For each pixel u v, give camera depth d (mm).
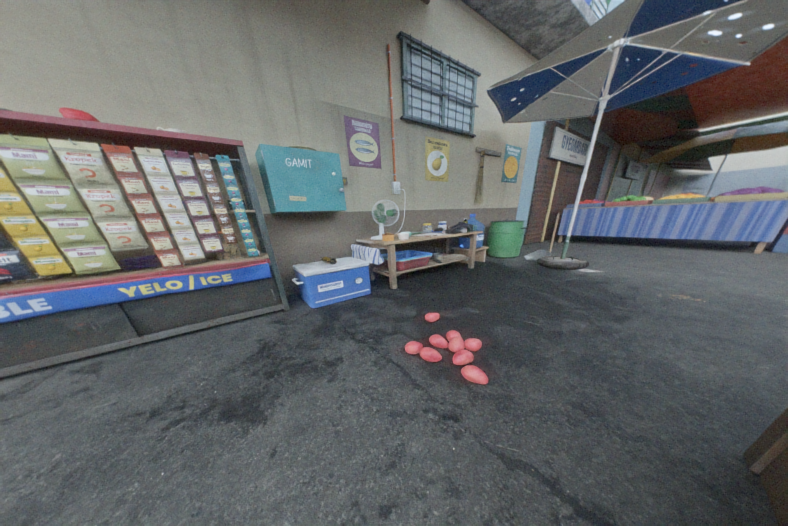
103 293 914
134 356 982
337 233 1794
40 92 898
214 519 428
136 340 1032
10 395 779
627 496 436
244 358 933
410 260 1762
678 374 742
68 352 925
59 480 507
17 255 804
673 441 533
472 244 2184
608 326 1061
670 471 473
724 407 616
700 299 1313
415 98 1827
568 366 803
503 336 1014
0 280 802
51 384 826
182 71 1092
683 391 674
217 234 1119
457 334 963
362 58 1527
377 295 1617
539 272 2033
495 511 422
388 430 591
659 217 2839
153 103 1069
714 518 400
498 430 579
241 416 654
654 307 1237
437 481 474
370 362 872
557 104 2139
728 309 1177
